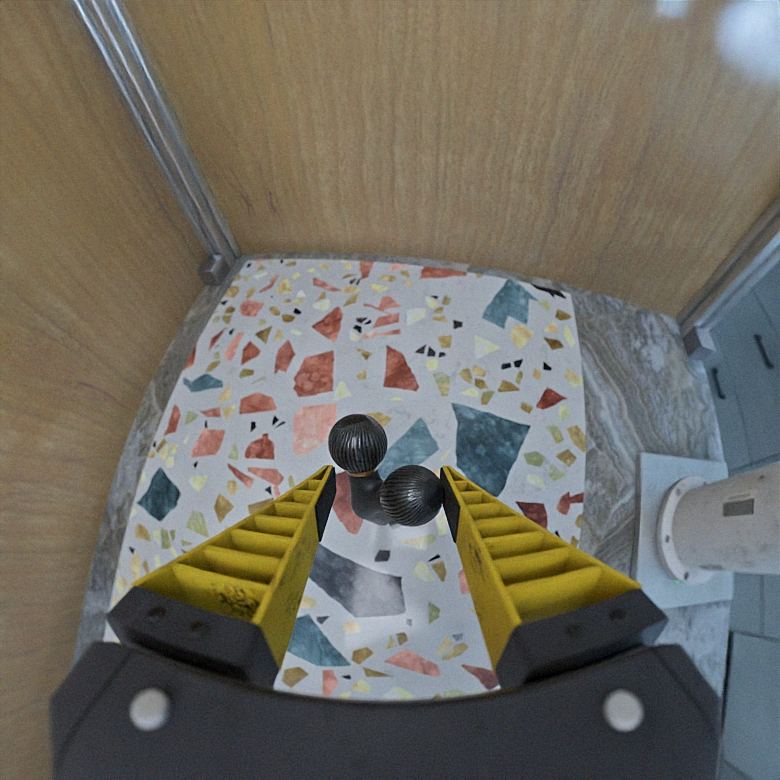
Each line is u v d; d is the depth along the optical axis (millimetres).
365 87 208
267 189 346
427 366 336
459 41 150
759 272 182
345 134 264
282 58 178
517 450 286
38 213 143
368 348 353
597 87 147
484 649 200
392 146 271
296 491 119
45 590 167
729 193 160
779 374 372
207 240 405
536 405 305
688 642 155
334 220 387
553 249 342
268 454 304
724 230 196
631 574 207
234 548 84
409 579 240
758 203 146
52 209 156
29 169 118
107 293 261
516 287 382
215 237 395
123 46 121
